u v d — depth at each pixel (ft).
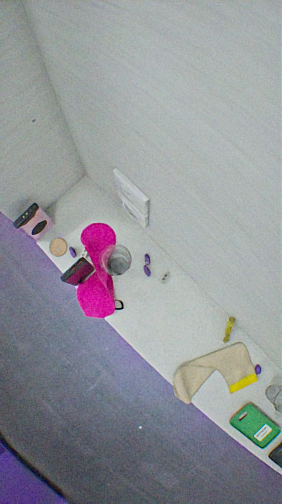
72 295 5.479
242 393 2.319
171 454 4.779
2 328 5.333
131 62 0.815
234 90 0.603
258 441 2.165
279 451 2.160
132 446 4.829
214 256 1.618
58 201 2.699
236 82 0.577
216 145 0.838
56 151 2.113
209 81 0.642
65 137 2.062
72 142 2.180
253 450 2.179
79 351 5.256
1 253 5.652
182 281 2.541
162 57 0.693
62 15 0.833
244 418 2.227
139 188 1.780
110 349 5.266
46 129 1.829
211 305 2.495
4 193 1.992
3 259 5.626
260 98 0.560
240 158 0.792
